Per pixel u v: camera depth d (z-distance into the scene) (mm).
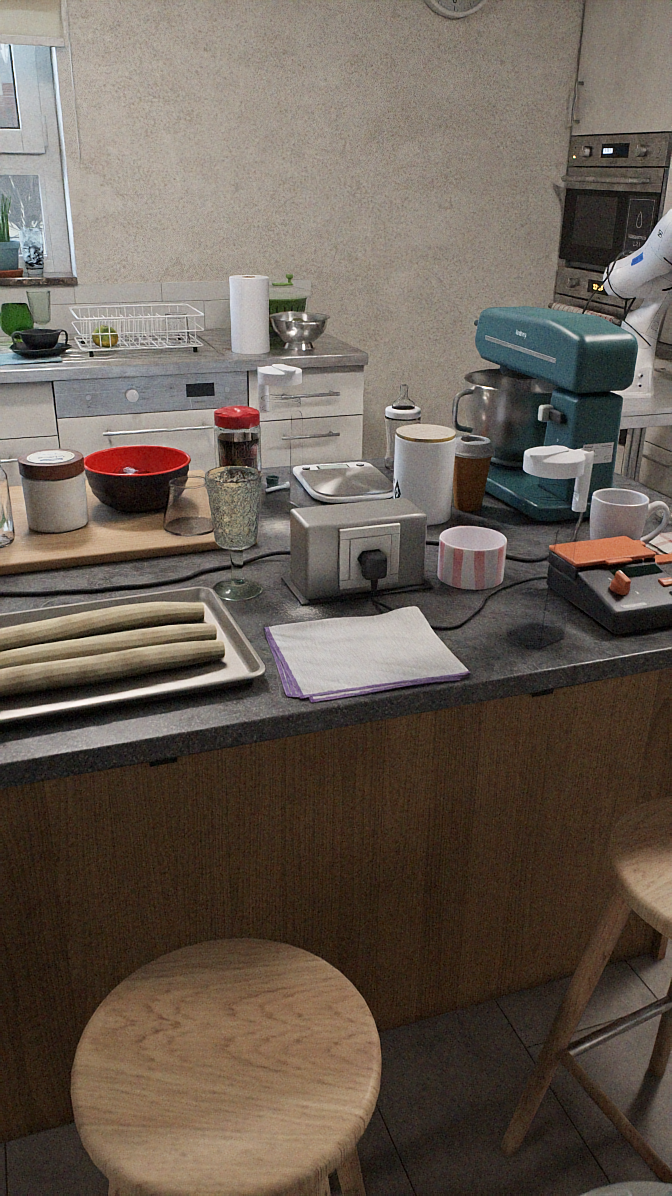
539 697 1556
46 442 2881
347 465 1865
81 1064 931
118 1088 909
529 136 3609
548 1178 1504
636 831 1278
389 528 1298
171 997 1011
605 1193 1107
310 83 3270
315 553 1283
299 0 3157
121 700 1031
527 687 1144
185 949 1070
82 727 1009
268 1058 945
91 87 3051
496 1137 1567
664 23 3092
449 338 3827
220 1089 912
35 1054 1490
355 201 3482
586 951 1336
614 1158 1537
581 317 1591
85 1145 871
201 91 3165
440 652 1171
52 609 1237
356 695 1079
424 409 3915
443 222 3627
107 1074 923
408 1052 1714
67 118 3063
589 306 3672
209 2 3070
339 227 3500
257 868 1495
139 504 1544
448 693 1106
